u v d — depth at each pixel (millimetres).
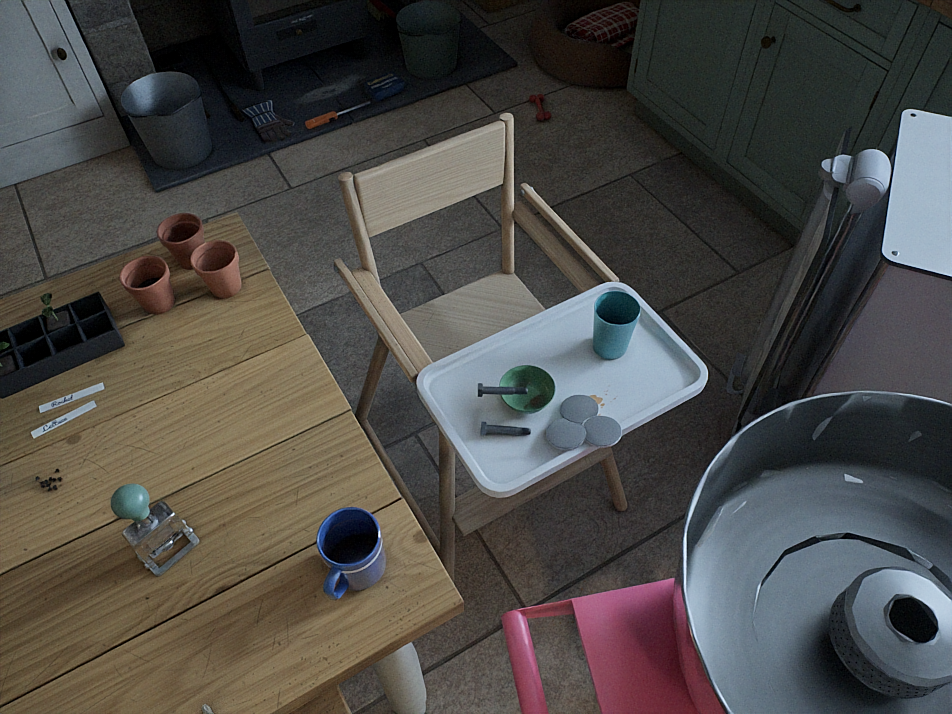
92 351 1256
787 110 2183
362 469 1136
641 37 2593
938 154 1362
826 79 2024
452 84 3002
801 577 957
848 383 1468
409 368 1256
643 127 2846
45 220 2591
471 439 1183
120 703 942
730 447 898
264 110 2892
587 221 2542
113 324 1258
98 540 1075
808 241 1431
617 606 1012
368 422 1896
